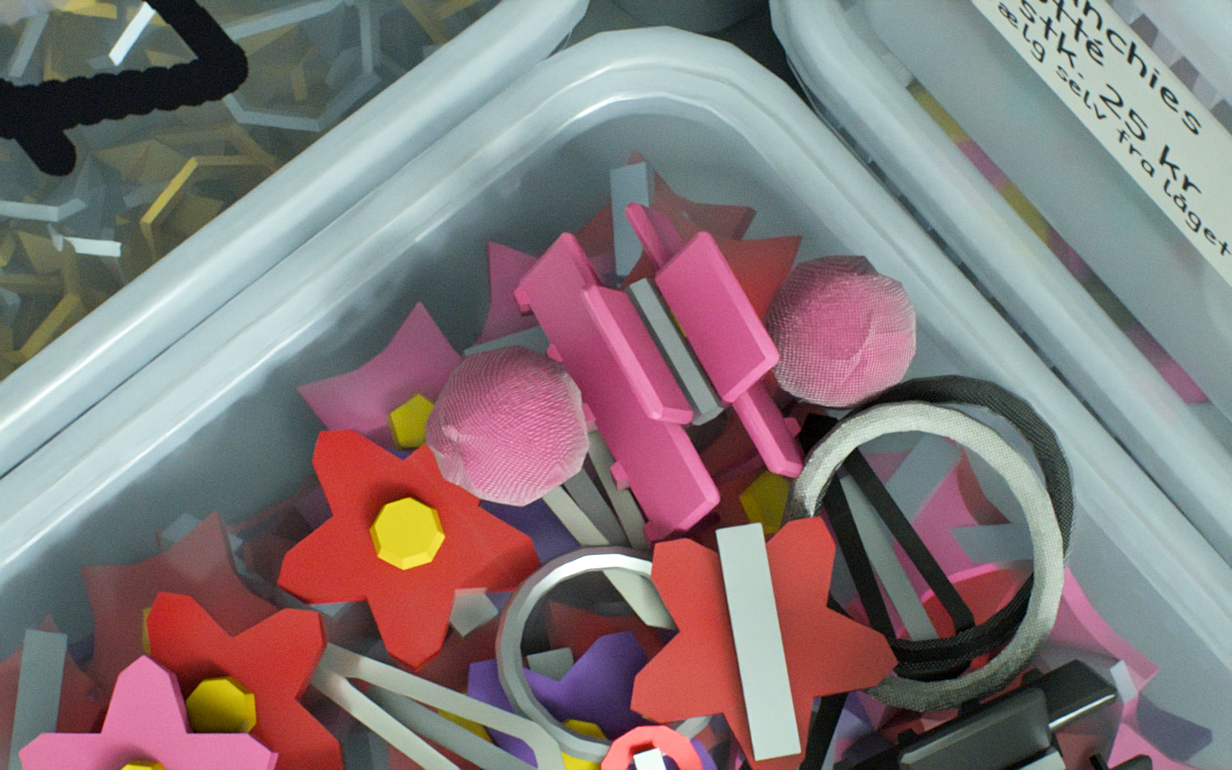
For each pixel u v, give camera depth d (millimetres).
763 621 536
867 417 550
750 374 536
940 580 554
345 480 556
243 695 541
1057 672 540
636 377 530
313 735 541
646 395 529
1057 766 524
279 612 547
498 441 534
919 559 555
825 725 547
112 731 538
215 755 534
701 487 538
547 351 556
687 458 539
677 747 538
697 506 539
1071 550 554
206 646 547
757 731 534
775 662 535
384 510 552
